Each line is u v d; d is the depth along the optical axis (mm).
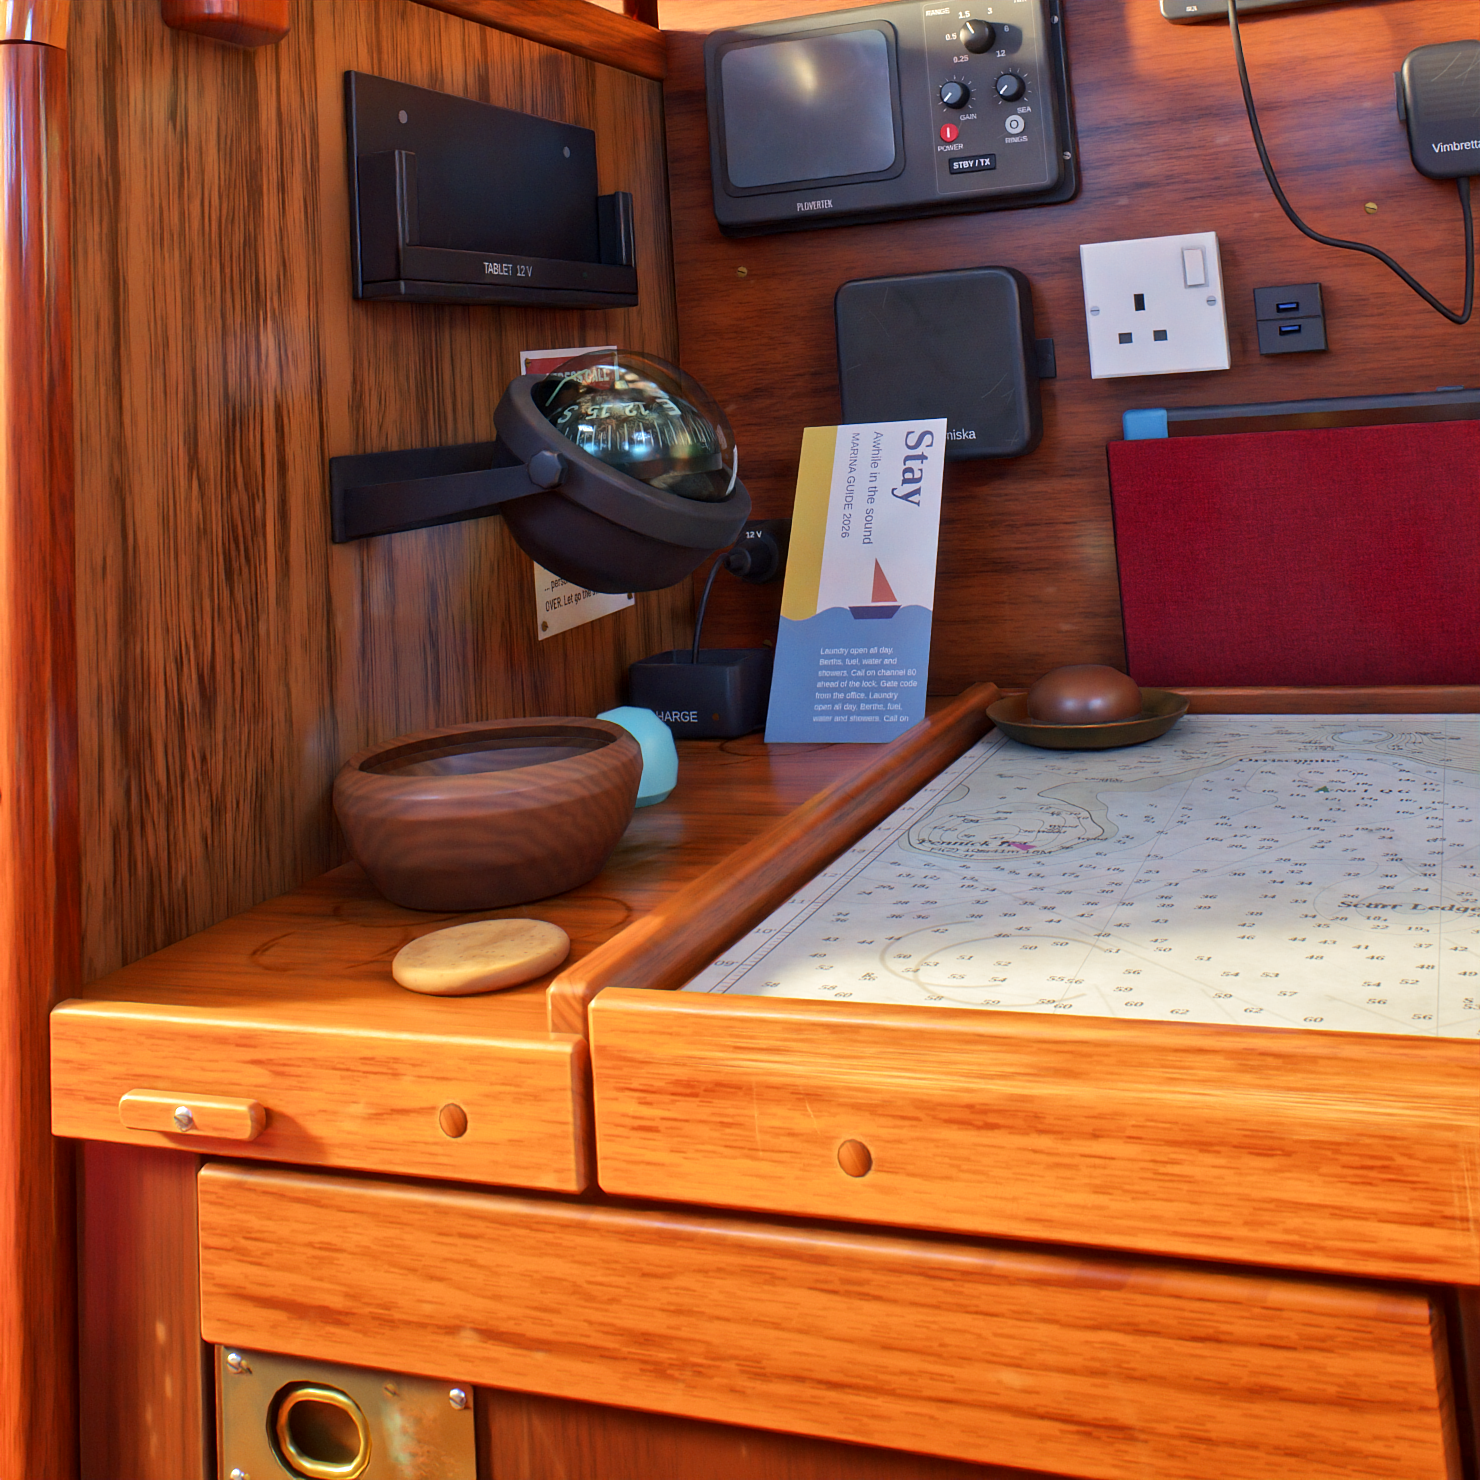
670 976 603
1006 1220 486
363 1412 563
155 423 722
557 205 1061
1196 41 1102
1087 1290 479
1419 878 659
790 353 1183
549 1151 538
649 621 1127
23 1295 601
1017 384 1082
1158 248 1071
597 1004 539
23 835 622
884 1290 499
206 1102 577
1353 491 1013
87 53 710
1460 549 989
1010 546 1115
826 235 1181
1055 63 1122
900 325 1114
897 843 764
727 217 1172
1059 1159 482
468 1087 550
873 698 1003
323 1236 568
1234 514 1036
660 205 1215
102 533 688
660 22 1244
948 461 1098
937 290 1107
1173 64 1106
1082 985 571
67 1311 609
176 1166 600
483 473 804
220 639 745
